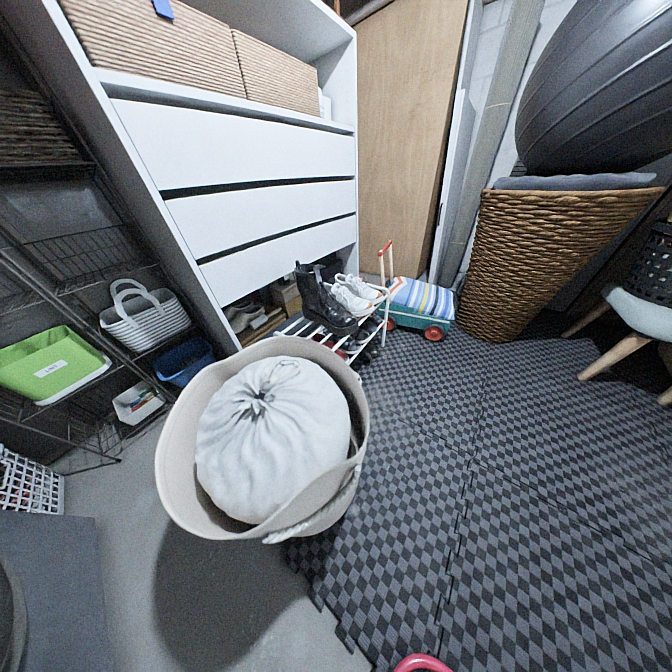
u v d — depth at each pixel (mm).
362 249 1971
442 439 713
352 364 1062
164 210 445
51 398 555
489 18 978
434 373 960
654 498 502
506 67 824
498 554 466
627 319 677
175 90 384
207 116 443
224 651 399
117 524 596
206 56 407
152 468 733
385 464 669
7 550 375
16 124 373
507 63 816
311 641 404
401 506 571
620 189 526
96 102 323
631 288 716
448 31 872
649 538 446
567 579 417
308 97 638
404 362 1037
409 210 1491
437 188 1407
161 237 566
